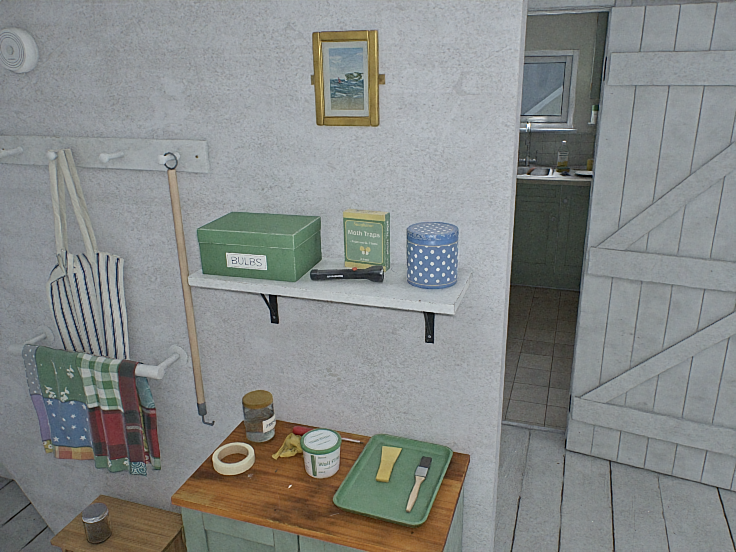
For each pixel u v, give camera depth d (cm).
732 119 227.1
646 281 258.7
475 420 155.5
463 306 146.3
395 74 133.6
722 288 244.7
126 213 169.4
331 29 134.8
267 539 141.8
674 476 280.9
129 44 152.0
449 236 128.1
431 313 149.1
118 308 175.8
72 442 188.0
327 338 161.7
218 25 142.9
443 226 133.6
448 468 153.8
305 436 153.5
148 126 158.0
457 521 156.4
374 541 131.3
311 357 165.3
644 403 275.4
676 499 266.7
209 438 187.4
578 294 491.4
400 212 143.6
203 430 187.1
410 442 161.7
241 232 136.5
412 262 131.5
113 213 170.9
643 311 263.1
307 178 148.4
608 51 238.3
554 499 268.3
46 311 192.0
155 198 164.7
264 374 172.4
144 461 180.5
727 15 218.0
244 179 154.1
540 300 481.3
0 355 205.9
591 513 259.7
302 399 171.0
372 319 155.4
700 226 243.0
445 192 138.6
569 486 276.0
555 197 474.9
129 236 171.7
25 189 178.3
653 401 273.3
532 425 321.3
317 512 140.0
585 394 285.2
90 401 178.6
